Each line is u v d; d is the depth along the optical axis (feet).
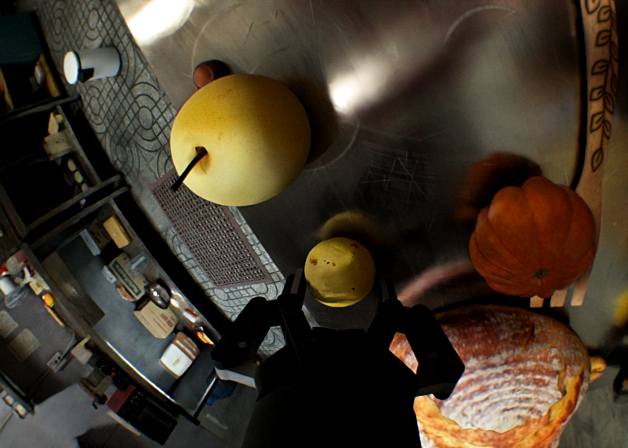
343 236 0.686
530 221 0.349
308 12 0.412
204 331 5.701
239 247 4.730
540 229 0.337
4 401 2.163
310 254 0.637
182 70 0.553
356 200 0.618
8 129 3.051
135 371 3.798
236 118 0.342
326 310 0.874
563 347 0.463
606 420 0.953
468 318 0.599
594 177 0.358
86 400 3.956
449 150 0.484
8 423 2.236
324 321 0.912
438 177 0.523
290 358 0.411
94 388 3.456
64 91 3.976
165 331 5.620
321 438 0.213
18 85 3.376
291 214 0.700
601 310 0.518
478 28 0.335
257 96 0.361
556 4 0.242
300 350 0.394
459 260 0.612
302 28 0.434
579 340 0.491
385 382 0.361
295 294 0.584
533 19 0.281
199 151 0.371
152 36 0.513
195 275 5.788
